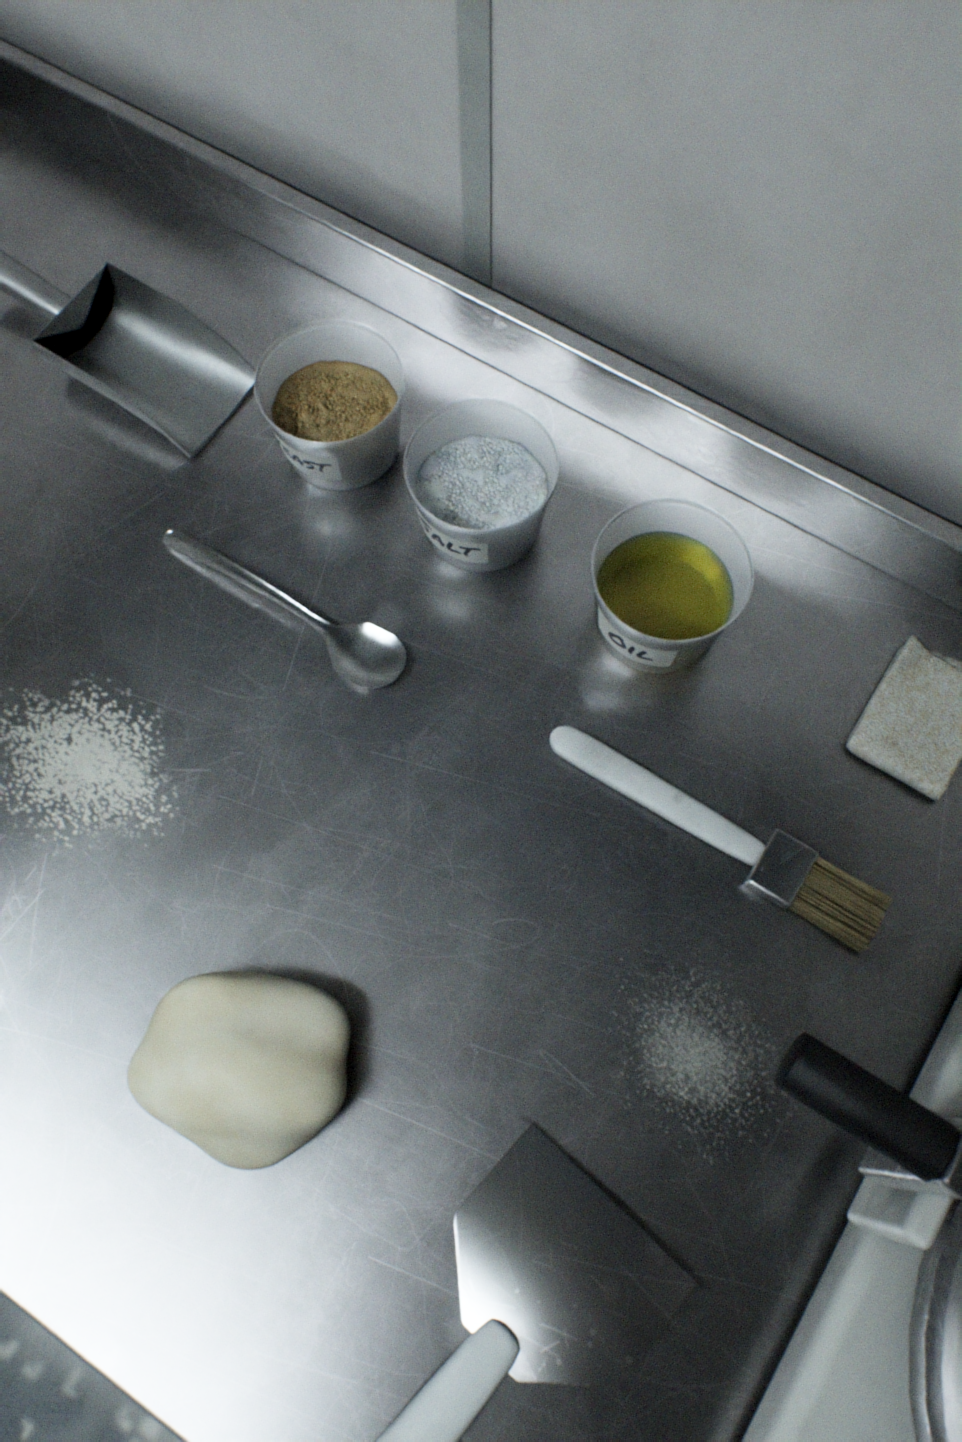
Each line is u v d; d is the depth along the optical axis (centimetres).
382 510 75.3
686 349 71.5
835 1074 43.0
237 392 78.6
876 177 53.6
